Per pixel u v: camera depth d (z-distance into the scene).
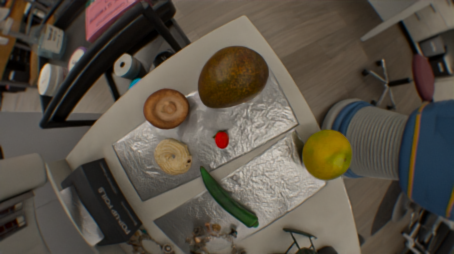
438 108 0.219
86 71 0.185
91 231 0.168
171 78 0.222
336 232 0.229
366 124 0.634
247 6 0.962
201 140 0.226
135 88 0.226
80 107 1.065
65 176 0.220
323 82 0.979
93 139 0.235
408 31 0.766
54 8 0.149
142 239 0.239
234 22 0.213
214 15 0.977
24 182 0.055
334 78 0.972
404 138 0.379
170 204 0.236
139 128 0.229
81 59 0.148
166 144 0.216
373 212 1.023
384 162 0.500
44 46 0.156
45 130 0.426
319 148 0.167
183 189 0.233
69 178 0.180
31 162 0.068
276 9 0.954
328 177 0.164
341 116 0.812
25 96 1.118
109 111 0.230
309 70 0.978
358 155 0.666
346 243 0.230
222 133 0.209
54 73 0.178
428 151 0.257
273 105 0.219
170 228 0.239
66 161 0.240
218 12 0.974
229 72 0.145
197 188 0.232
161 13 0.189
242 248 0.237
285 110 0.219
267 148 0.224
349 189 1.019
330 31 0.945
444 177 0.169
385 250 1.049
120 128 0.231
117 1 0.167
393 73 0.930
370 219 1.029
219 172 0.229
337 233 0.229
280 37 0.971
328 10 0.930
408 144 0.355
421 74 0.434
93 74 0.204
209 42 0.217
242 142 0.224
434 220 0.467
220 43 0.216
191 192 0.232
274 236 0.233
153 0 0.208
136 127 0.229
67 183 0.181
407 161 0.353
